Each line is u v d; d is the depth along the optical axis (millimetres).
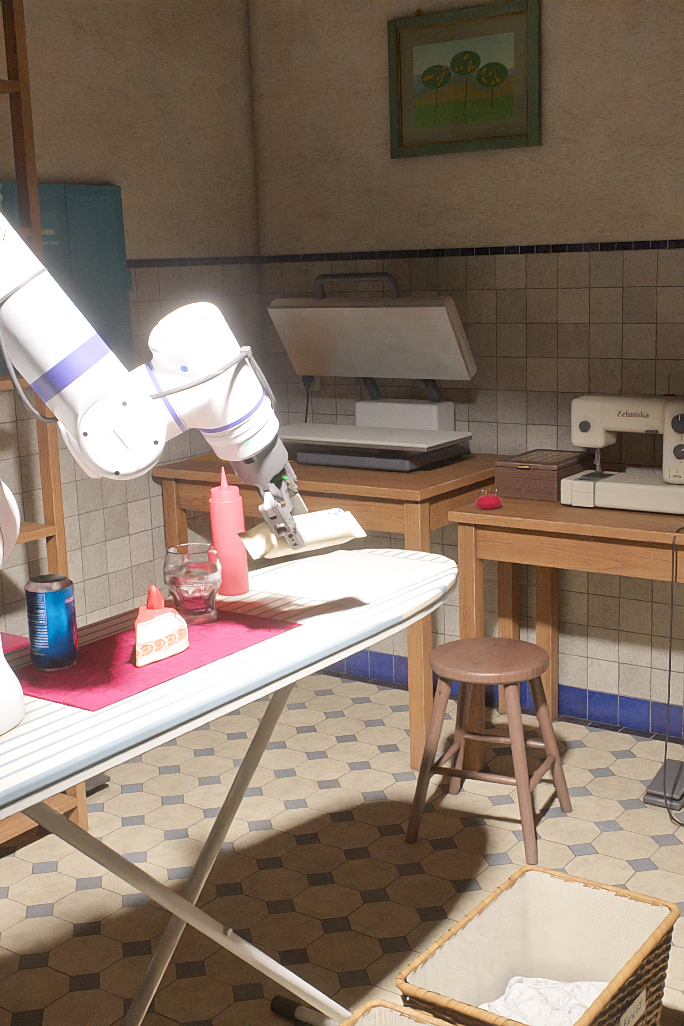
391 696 4139
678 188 3412
